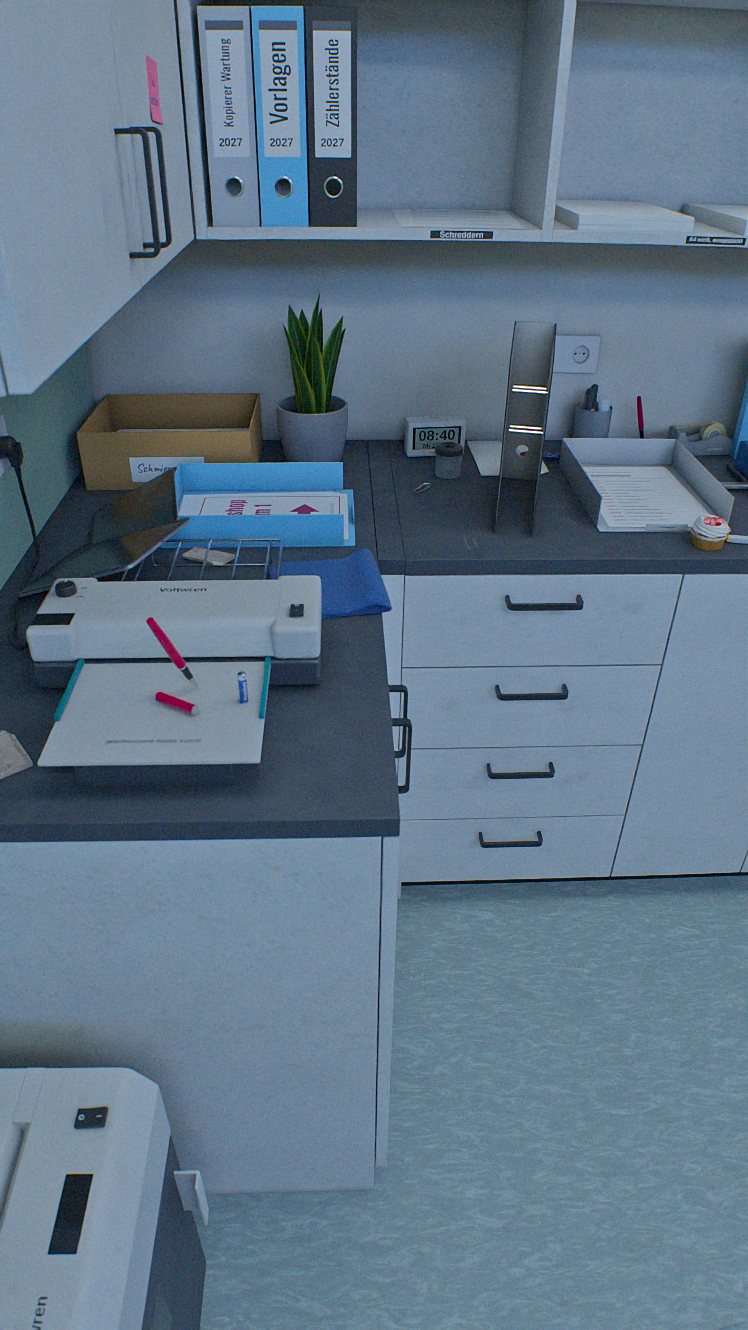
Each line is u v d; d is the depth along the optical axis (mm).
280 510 1622
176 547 1495
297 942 1060
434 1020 1726
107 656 1105
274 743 1051
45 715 1092
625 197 1702
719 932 1914
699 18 1530
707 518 1510
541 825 1843
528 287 1805
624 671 1620
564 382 1923
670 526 1570
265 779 996
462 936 1903
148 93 1080
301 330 1704
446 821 1825
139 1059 1195
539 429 1692
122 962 1070
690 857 1922
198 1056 1195
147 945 1053
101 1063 1198
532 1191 1447
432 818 1818
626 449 1839
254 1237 1381
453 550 1501
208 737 983
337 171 1397
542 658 1596
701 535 1503
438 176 1670
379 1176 1467
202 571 1328
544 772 1714
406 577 1488
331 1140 1345
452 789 1773
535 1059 1655
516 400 1697
